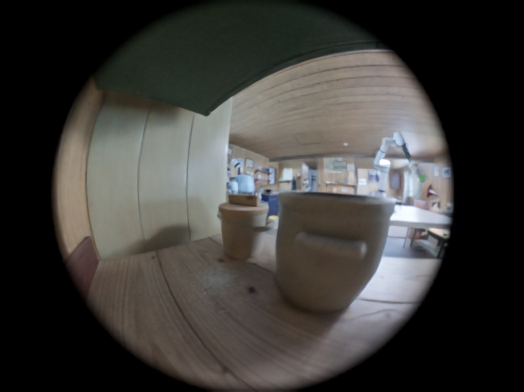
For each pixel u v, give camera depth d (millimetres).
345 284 76
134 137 187
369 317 52
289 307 116
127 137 172
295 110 1347
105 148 128
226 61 114
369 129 1237
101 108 86
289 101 1170
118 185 171
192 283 154
